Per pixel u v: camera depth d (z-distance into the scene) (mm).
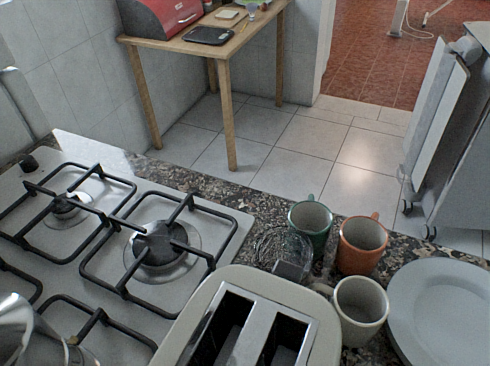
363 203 1875
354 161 2119
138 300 533
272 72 2518
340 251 548
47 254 604
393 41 3308
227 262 594
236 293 353
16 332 307
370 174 2031
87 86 1711
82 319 533
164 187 732
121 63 1874
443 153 1517
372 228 561
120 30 1804
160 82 2225
